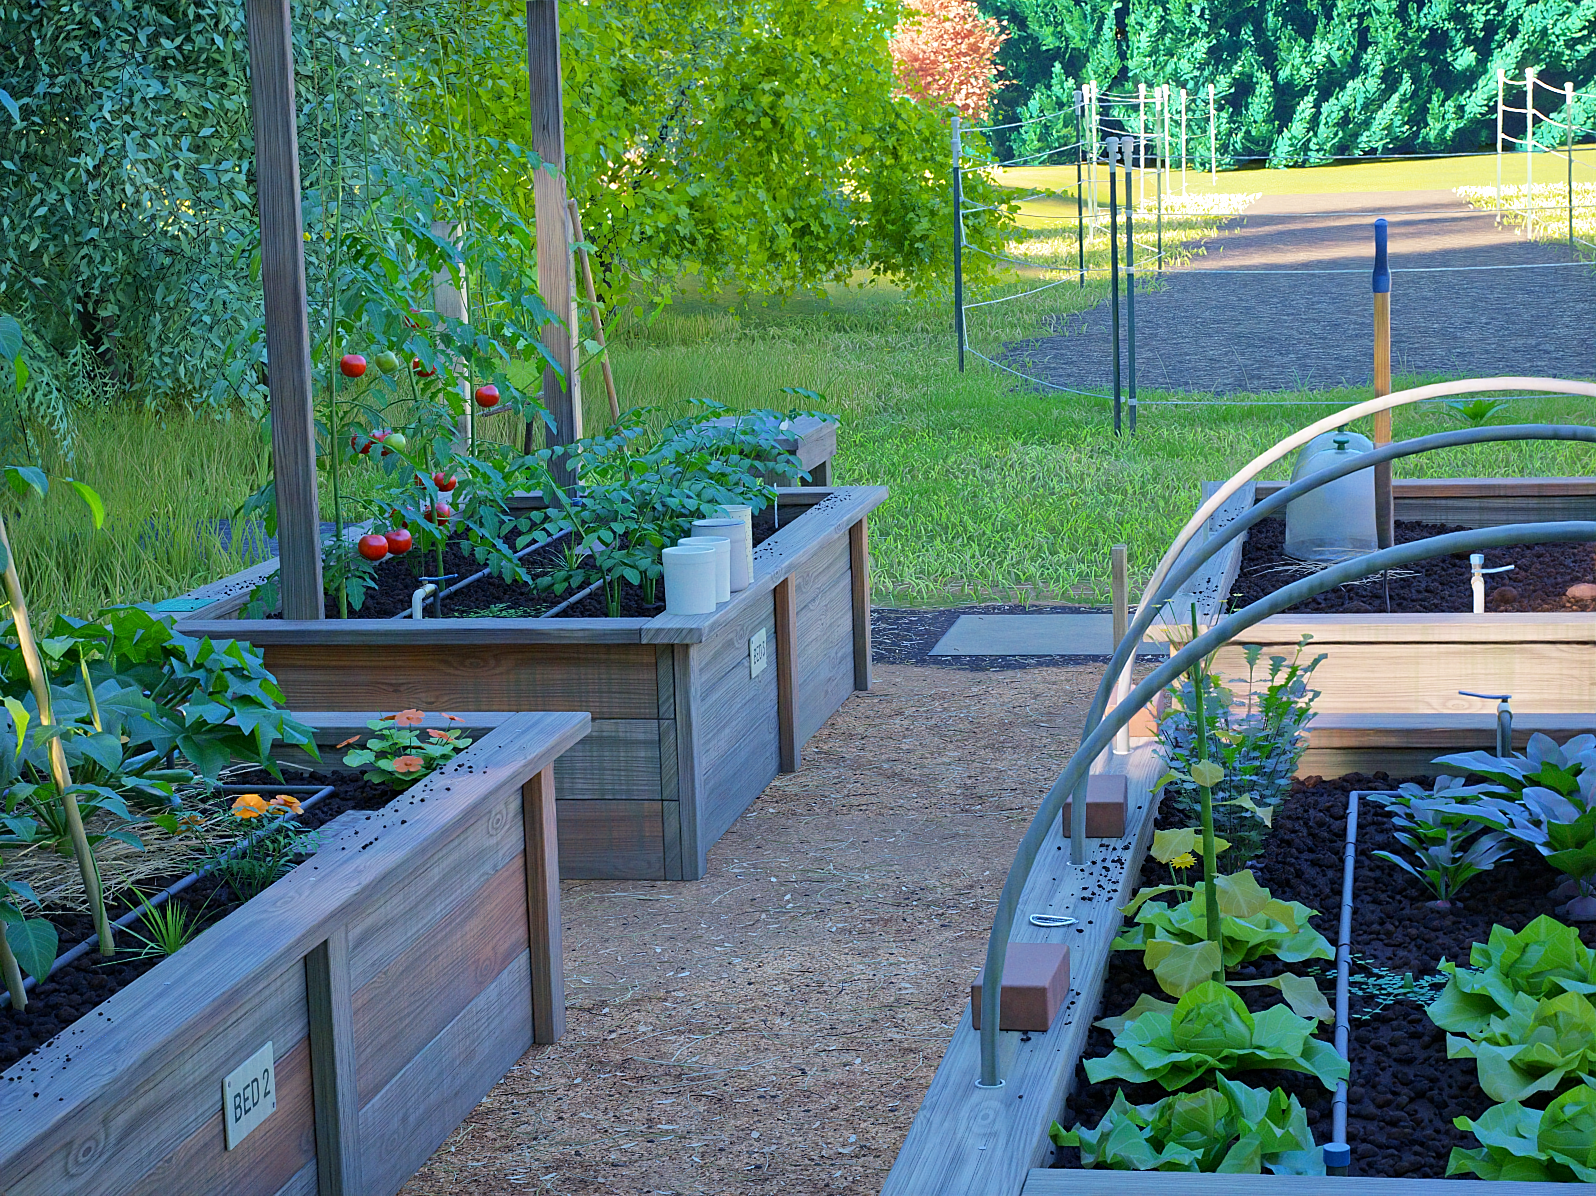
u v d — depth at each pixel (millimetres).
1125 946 4188
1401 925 4450
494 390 8434
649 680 6883
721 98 23665
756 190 23343
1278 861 4818
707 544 7051
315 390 7228
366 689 7007
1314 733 5413
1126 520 12828
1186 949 3887
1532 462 14288
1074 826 4458
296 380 6968
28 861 4917
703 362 17422
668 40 25337
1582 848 4390
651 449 7997
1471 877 4715
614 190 21949
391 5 18042
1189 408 17366
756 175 24294
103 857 5032
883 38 25394
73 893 4793
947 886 6799
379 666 6993
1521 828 4554
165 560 12406
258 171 6910
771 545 8035
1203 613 6690
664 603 7730
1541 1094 3629
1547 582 7686
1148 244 38031
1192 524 5157
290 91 6876
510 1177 4990
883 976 6095
